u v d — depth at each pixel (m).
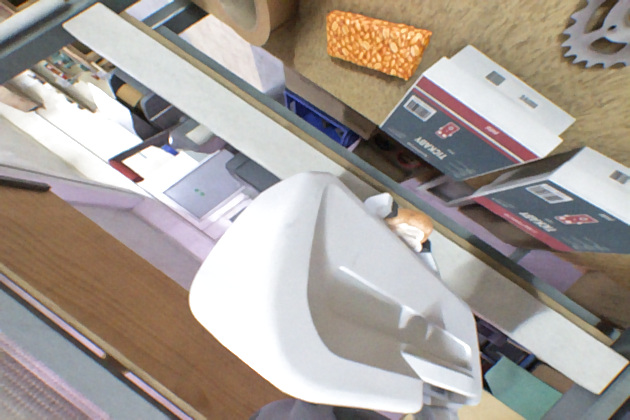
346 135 0.899
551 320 0.337
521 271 0.409
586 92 0.145
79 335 1.209
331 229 0.057
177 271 2.446
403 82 0.224
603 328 0.402
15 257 0.378
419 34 0.168
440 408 0.101
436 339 0.093
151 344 0.391
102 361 0.330
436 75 0.153
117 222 2.589
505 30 0.143
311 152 0.356
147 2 1.705
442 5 0.151
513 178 0.208
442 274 0.340
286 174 0.351
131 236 2.502
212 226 3.079
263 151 0.354
